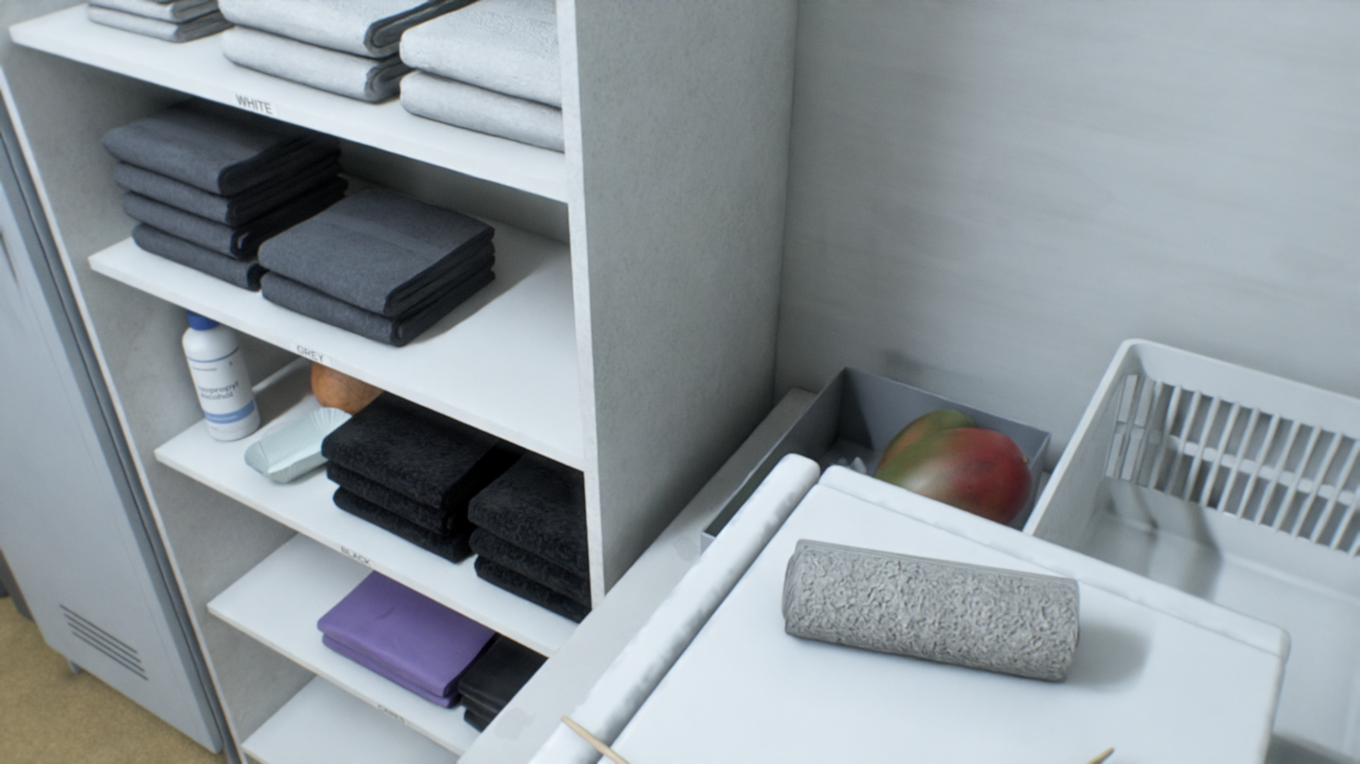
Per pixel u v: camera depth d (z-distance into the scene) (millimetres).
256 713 1899
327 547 1822
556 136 927
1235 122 936
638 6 850
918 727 556
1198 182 976
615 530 1094
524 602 1320
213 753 2001
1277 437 1053
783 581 637
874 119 1107
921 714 563
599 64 829
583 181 859
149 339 1486
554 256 1375
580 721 562
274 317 1263
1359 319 962
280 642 1661
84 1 1200
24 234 1325
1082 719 560
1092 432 974
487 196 1437
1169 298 1041
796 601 581
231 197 1246
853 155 1139
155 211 1318
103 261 1365
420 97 984
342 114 1015
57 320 1395
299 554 1809
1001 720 560
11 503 1799
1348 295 957
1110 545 1105
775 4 1044
